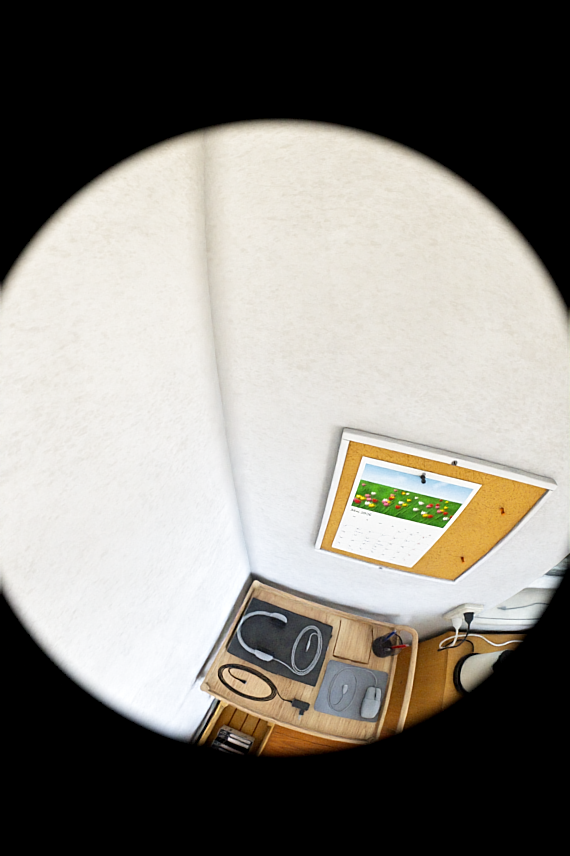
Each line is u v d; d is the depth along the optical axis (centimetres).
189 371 31.6
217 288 29.7
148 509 29.2
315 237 21.9
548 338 16.2
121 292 18.2
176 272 23.7
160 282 22.1
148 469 28.1
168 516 33.7
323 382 32.3
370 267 21.8
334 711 45.3
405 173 13.9
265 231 23.1
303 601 77.2
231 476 52.8
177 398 30.6
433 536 38.8
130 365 22.1
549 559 30.5
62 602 16.3
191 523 40.4
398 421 31.0
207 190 21.3
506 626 51.9
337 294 25.0
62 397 15.7
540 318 15.7
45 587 14.6
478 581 43.1
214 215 23.4
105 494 22.1
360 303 24.6
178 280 24.5
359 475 37.6
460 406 26.1
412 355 25.5
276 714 45.5
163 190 16.5
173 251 22.0
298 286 26.0
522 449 24.5
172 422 30.7
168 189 17.0
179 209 19.8
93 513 20.7
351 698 48.4
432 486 33.1
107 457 21.7
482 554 36.6
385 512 40.0
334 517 46.4
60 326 13.7
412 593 55.9
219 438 44.1
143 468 27.2
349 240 20.8
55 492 16.2
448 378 25.0
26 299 10.1
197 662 53.0
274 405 37.7
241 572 76.1
